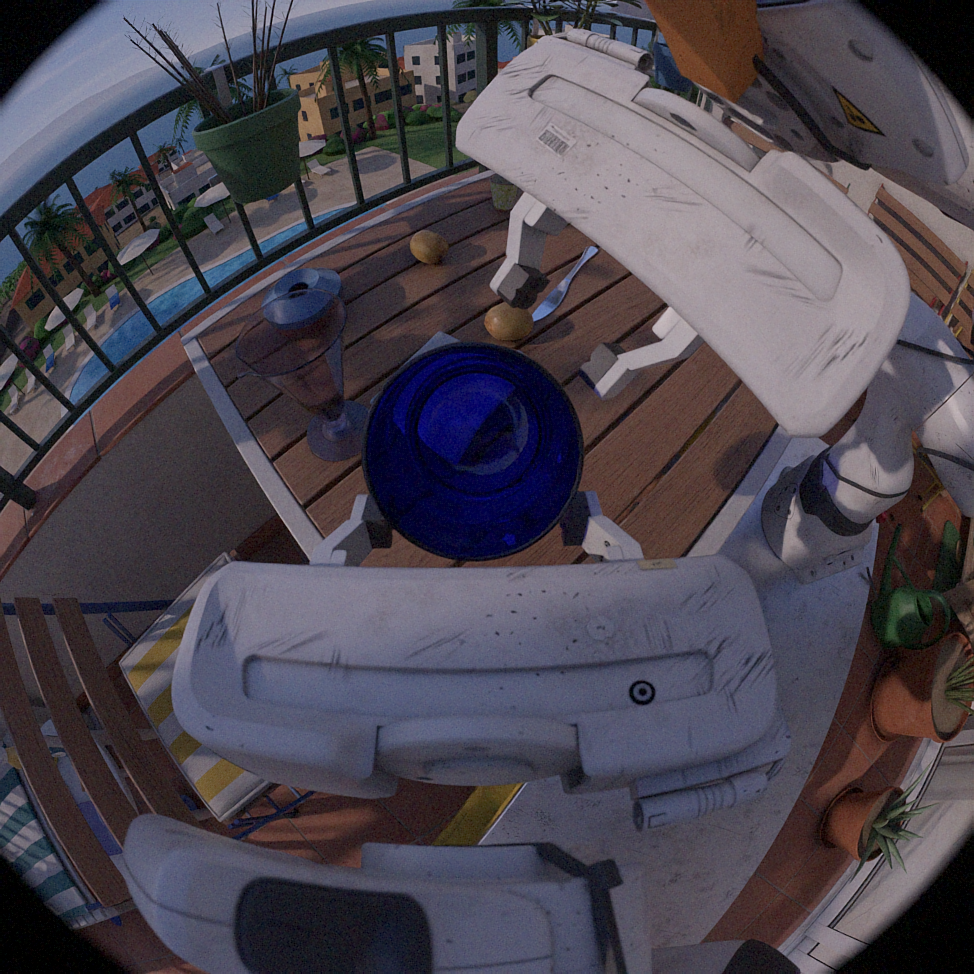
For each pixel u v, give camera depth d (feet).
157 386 2.099
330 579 0.468
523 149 0.481
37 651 1.114
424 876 0.216
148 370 2.165
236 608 0.432
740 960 0.180
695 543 1.342
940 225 2.263
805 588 1.669
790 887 2.052
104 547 2.311
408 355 1.661
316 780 0.333
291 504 1.401
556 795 1.366
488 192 2.233
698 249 0.394
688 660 0.391
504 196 2.011
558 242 1.987
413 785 2.921
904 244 2.913
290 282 1.650
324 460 1.467
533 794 1.372
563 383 1.614
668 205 0.398
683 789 0.322
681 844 1.212
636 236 0.432
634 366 0.506
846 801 2.264
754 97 0.329
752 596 0.432
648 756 0.314
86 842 0.649
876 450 1.098
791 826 2.424
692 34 0.209
